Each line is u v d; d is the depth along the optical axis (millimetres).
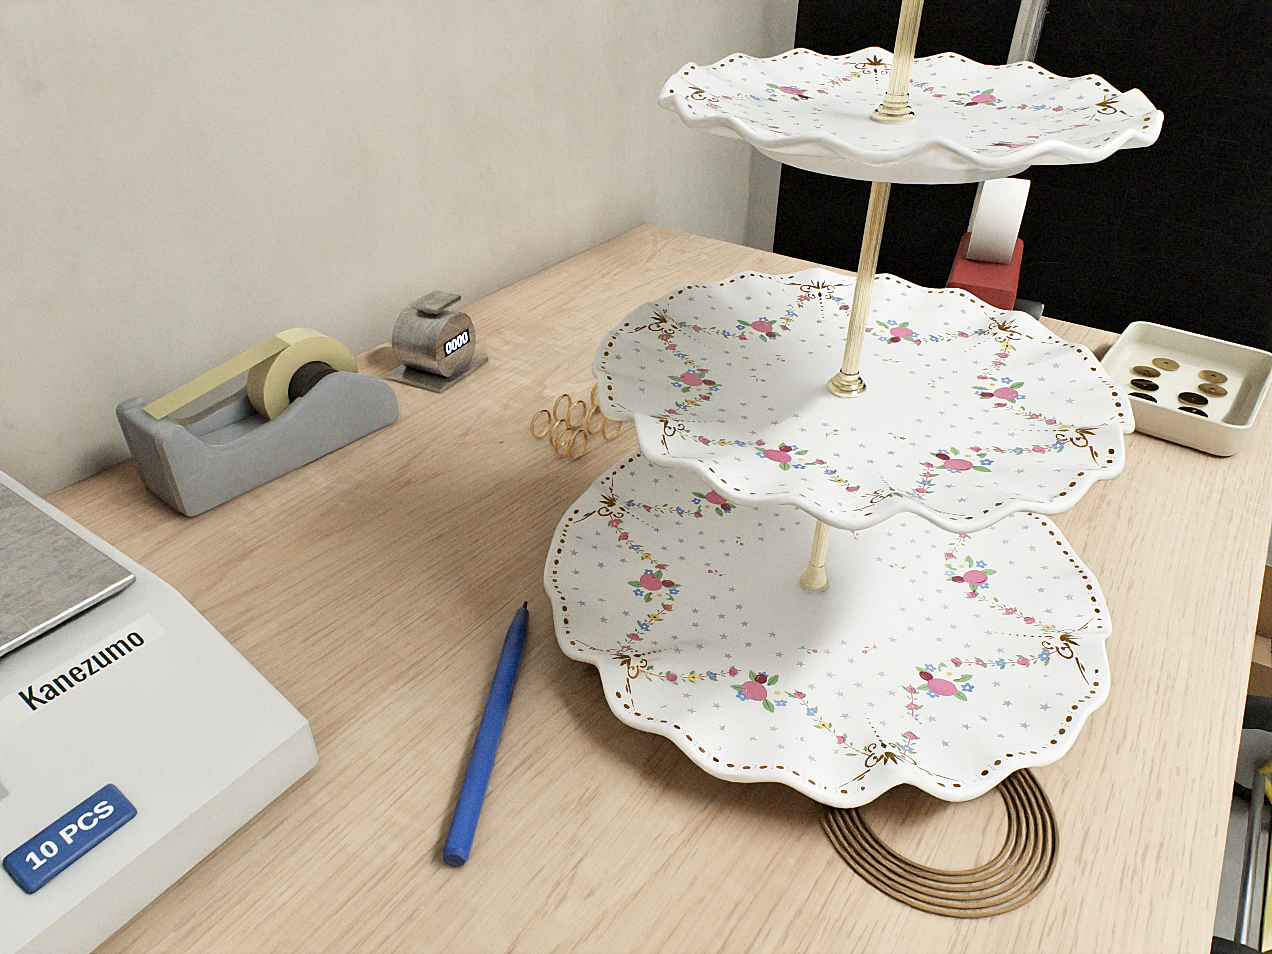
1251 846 1209
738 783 356
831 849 332
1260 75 754
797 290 451
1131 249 871
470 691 394
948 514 289
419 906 312
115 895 292
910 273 1012
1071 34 817
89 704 322
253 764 325
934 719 362
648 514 478
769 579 441
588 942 302
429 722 379
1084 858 331
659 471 504
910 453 335
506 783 354
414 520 499
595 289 787
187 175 521
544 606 441
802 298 446
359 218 633
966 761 339
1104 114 300
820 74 364
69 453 518
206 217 539
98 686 327
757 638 406
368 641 419
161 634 346
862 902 315
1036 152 242
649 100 877
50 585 346
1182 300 865
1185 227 836
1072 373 376
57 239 475
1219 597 454
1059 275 920
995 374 386
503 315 737
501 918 308
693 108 286
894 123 308
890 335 422
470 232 731
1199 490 534
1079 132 285
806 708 369
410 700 389
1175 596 454
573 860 327
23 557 360
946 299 434
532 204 783
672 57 885
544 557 473
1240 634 431
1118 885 322
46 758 306
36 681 321
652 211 949
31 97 444
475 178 715
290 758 340
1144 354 683
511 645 404
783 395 372
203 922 306
